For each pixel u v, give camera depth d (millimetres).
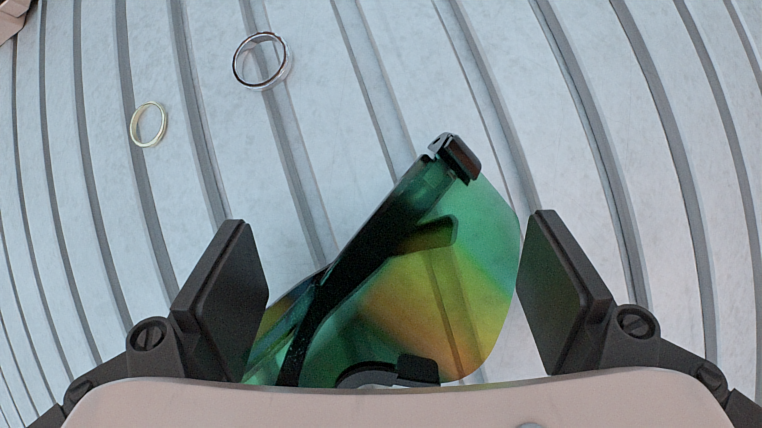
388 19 125
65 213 144
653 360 55
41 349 152
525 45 120
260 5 142
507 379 126
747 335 113
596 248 121
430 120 125
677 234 116
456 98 124
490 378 126
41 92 149
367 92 137
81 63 150
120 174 139
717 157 113
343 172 129
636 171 118
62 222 145
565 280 78
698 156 114
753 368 113
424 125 125
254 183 132
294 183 134
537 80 120
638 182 118
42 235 148
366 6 125
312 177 142
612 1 123
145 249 139
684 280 117
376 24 125
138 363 59
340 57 127
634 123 117
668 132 123
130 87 147
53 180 153
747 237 112
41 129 148
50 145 145
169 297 141
